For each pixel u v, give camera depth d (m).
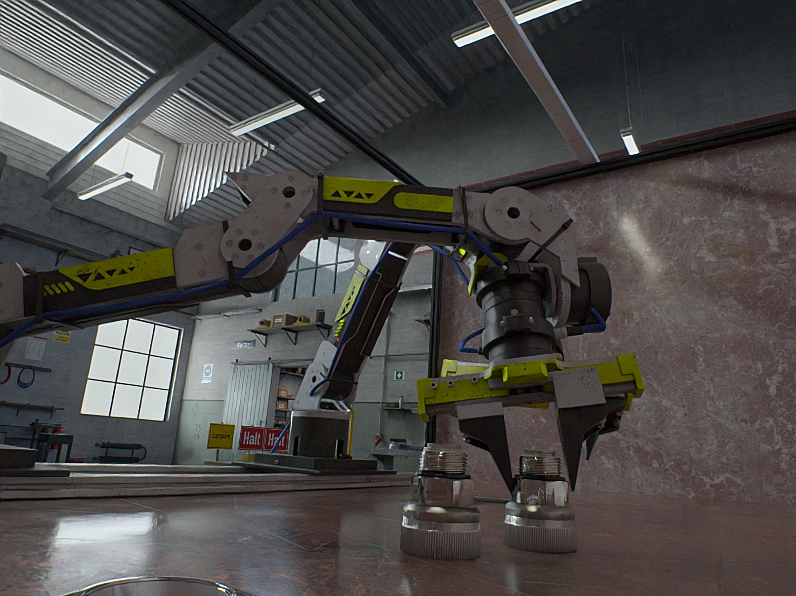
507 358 0.448
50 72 10.196
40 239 9.425
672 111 7.428
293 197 0.489
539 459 0.396
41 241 9.462
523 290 0.478
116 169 11.311
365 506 0.580
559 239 0.488
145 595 0.190
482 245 0.489
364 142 1.180
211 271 0.471
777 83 6.742
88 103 10.830
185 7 0.815
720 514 0.687
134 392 11.142
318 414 0.823
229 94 9.028
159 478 0.548
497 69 9.376
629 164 1.182
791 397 0.910
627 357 0.441
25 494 0.445
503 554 0.355
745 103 6.904
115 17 7.405
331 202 0.490
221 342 11.639
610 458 1.053
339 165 11.017
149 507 0.461
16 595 0.201
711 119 7.099
